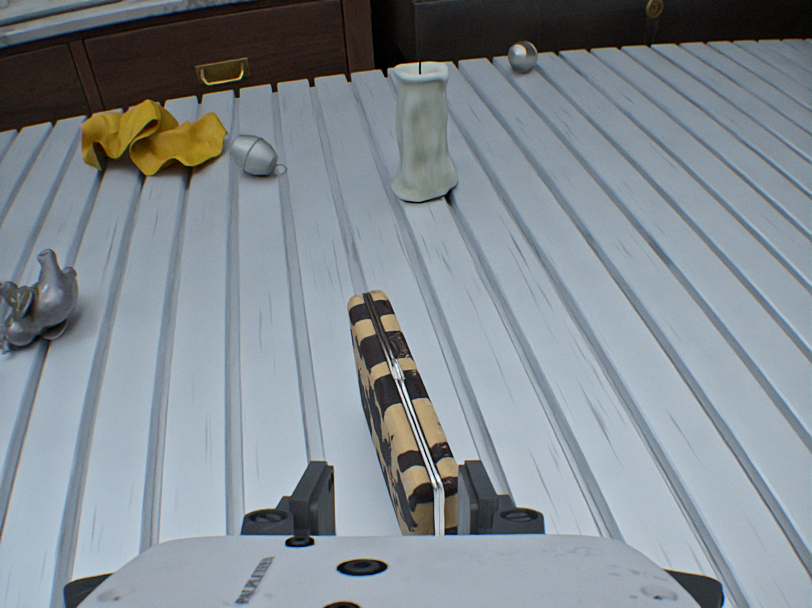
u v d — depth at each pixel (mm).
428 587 88
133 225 572
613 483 336
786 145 629
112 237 537
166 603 84
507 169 592
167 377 425
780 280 457
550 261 485
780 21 980
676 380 389
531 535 117
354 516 329
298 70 991
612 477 339
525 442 360
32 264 514
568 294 458
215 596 85
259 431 373
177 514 332
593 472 342
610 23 923
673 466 342
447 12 859
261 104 733
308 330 438
